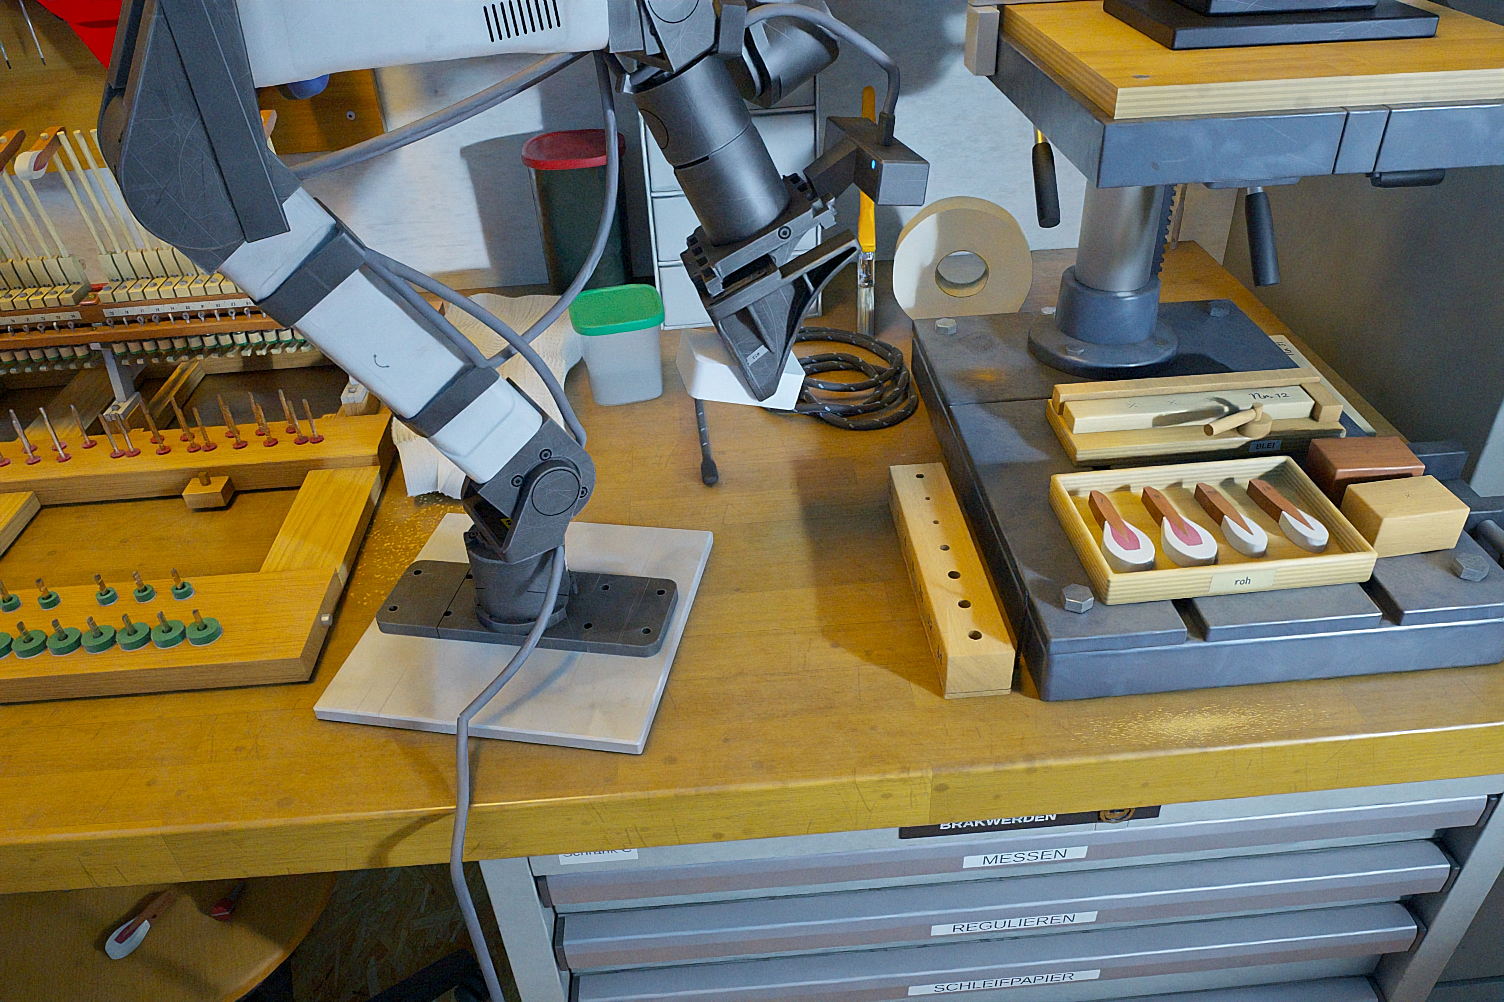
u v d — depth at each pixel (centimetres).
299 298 53.4
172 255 90.7
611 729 65.5
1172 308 98.9
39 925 103.5
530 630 71.4
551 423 64.7
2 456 90.0
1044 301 114.3
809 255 65.5
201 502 88.3
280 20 47.3
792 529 83.2
